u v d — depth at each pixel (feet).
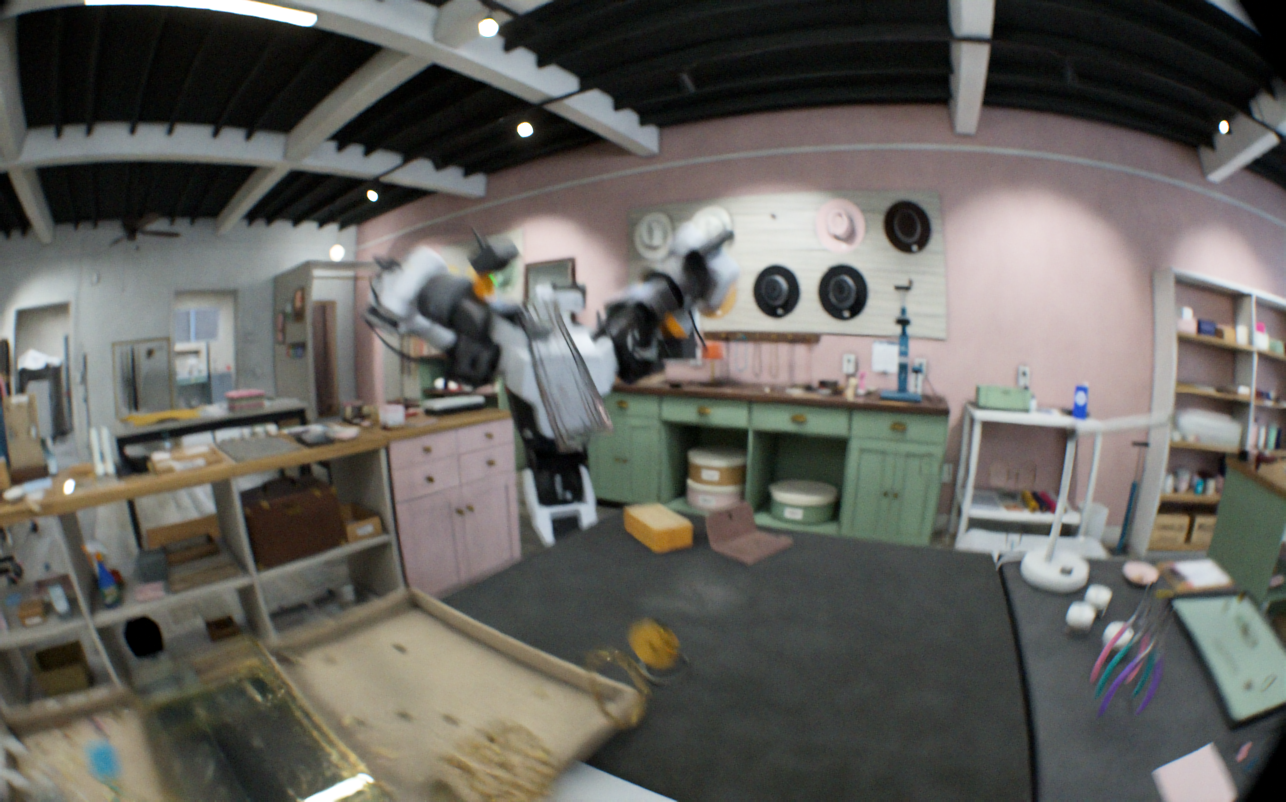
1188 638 0.810
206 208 12.894
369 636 1.698
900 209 9.145
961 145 8.079
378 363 18.618
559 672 1.549
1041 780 0.694
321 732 1.072
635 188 12.667
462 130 11.130
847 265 10.020
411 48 6.002
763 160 10.734
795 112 10.072
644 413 11.098
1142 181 5.403
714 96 9.914
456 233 16.587
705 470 10.757
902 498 8.321
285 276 16.502
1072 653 1.188
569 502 4.489
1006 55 5.283
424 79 8.368
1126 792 0.420
